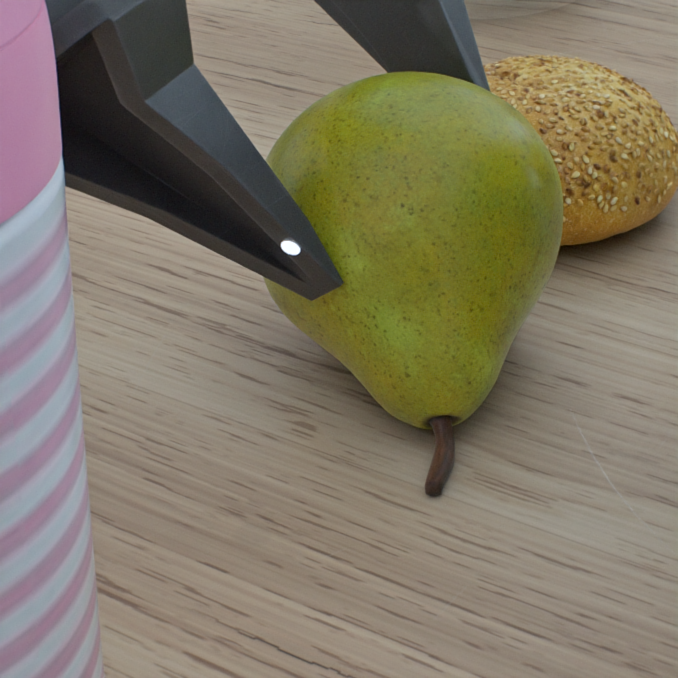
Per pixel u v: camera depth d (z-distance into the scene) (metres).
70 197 0.476
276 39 0.568
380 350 0.358
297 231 0.346
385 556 0.337
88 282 0.435
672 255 0.433
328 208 0.353
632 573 0.329
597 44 0.552
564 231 0.425
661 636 0.314
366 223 0.350
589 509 0.347
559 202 0.372
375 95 0.360
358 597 0.327
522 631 0.317
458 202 0.349
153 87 0.322
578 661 0.309
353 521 0.347
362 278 0.353
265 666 0.312
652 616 0.318
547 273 0.373
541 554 0.336
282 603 0.327
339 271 0.354
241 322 0.415
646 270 0.427
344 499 0.354
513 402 0.381
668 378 0.386
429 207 0.348
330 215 0.353
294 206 0.346
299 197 0.357
